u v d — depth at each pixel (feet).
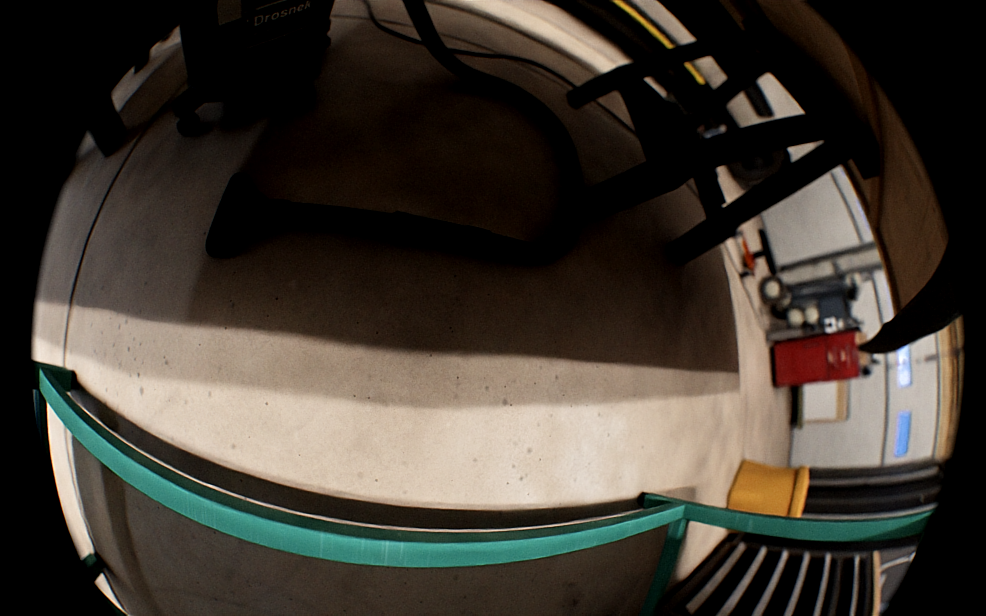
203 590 0.536
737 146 1.138
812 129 0.633
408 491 1.223
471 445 1.404
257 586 0.741
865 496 1.728
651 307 2.317
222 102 0.762
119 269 0.499
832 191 5.783
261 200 0.898
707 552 2.806
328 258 1.168
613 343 1.994
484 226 1.591
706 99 1.762
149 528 0.448
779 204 9.105
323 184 1.164
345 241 1.212
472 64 1.757
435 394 1.351
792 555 1.830
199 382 0.808
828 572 0.988
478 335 1.494
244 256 0.959
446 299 1.433
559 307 1.781
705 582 2.189
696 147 1.374
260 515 0.589
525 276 1.684
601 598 1.729
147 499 0.501
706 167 1.378
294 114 1.060
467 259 1.515
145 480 0.350
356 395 1.176
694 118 2.030
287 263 1.069
